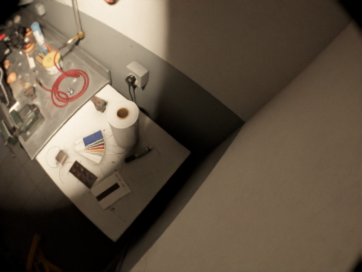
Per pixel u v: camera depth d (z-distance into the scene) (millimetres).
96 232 1508
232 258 133
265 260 98
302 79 298
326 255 59
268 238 115
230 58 450
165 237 396
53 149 752
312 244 73
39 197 1471
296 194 122
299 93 269
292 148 180
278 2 252
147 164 824
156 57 638
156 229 591
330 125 131
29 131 803
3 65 834
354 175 74
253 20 323
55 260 1305
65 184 721
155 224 707
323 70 214
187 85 657
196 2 367
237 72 472
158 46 583
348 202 68
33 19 1049
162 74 698
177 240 304
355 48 134
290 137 203
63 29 917
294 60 331
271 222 127
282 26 289
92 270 1370
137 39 615
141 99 987
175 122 937
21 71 909
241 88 507
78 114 829
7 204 1333
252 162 274
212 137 817
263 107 492
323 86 188
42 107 876
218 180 384
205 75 561
